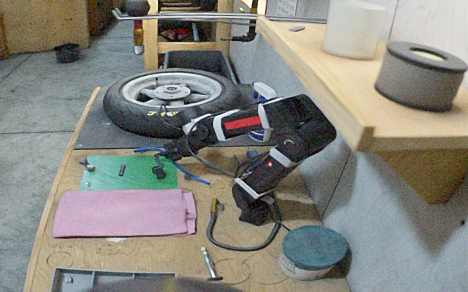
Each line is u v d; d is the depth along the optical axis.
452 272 0.386
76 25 4.228
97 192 0.887
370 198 0.638
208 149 1.127
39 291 0.615
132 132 1.179
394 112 0.298
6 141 2.464
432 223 0.449
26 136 2.543
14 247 1.600
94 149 1.091
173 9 2.825
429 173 0.367
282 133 0.597
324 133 0.599
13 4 3.802
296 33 0.517
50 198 0.878
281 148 0.616
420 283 0.452
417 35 0.461
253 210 0.808
